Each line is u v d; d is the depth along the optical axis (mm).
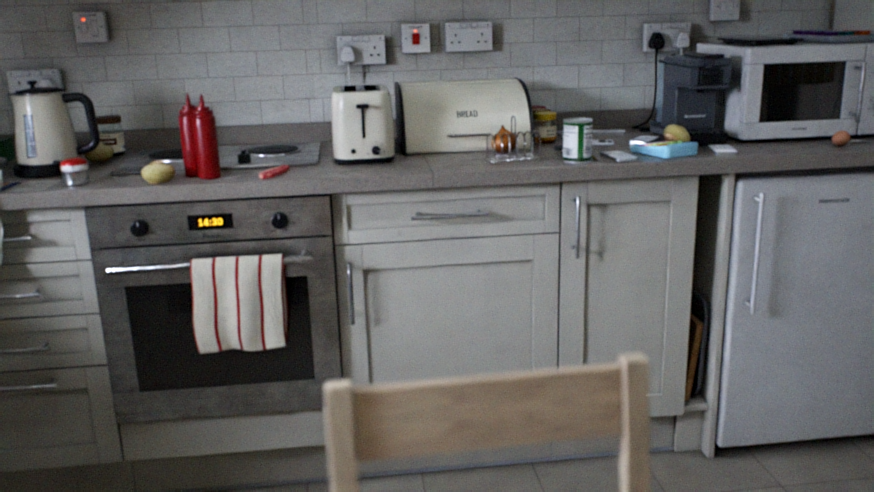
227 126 2562
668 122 2441
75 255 2050
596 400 1073
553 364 2295
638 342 2318
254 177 2066
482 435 1055
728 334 2319
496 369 2287
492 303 2231
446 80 2516
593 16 2611
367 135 2173
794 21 2695
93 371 2139
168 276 2070
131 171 2152
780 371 2368
